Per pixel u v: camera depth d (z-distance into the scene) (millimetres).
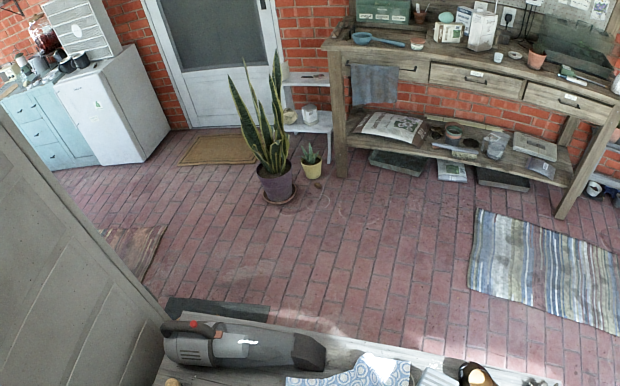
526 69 1259
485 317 1786
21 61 1716
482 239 1956
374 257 1938
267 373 852
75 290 588
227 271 1952
